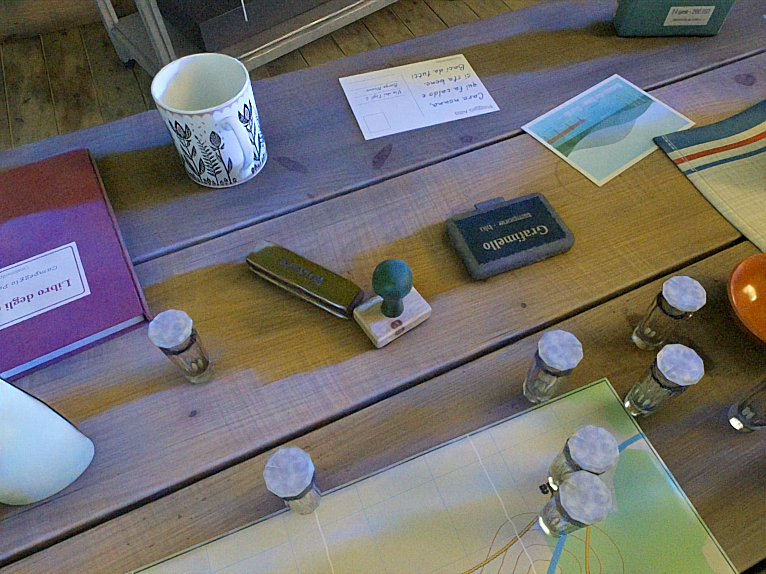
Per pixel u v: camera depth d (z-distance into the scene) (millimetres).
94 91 1798
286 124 558
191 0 1639
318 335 422
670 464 366
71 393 396
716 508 351
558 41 637
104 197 484
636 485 358
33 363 403
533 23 658
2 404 281
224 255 466
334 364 408
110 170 523
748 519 347
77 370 407
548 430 379
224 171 492
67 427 337
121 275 434
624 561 334
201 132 453
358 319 413
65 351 410
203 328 426
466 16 2035
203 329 426
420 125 555
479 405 390
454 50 628
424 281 450
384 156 532
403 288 371
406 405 390
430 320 429
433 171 520
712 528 344
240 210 494
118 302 420
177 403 392
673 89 587
